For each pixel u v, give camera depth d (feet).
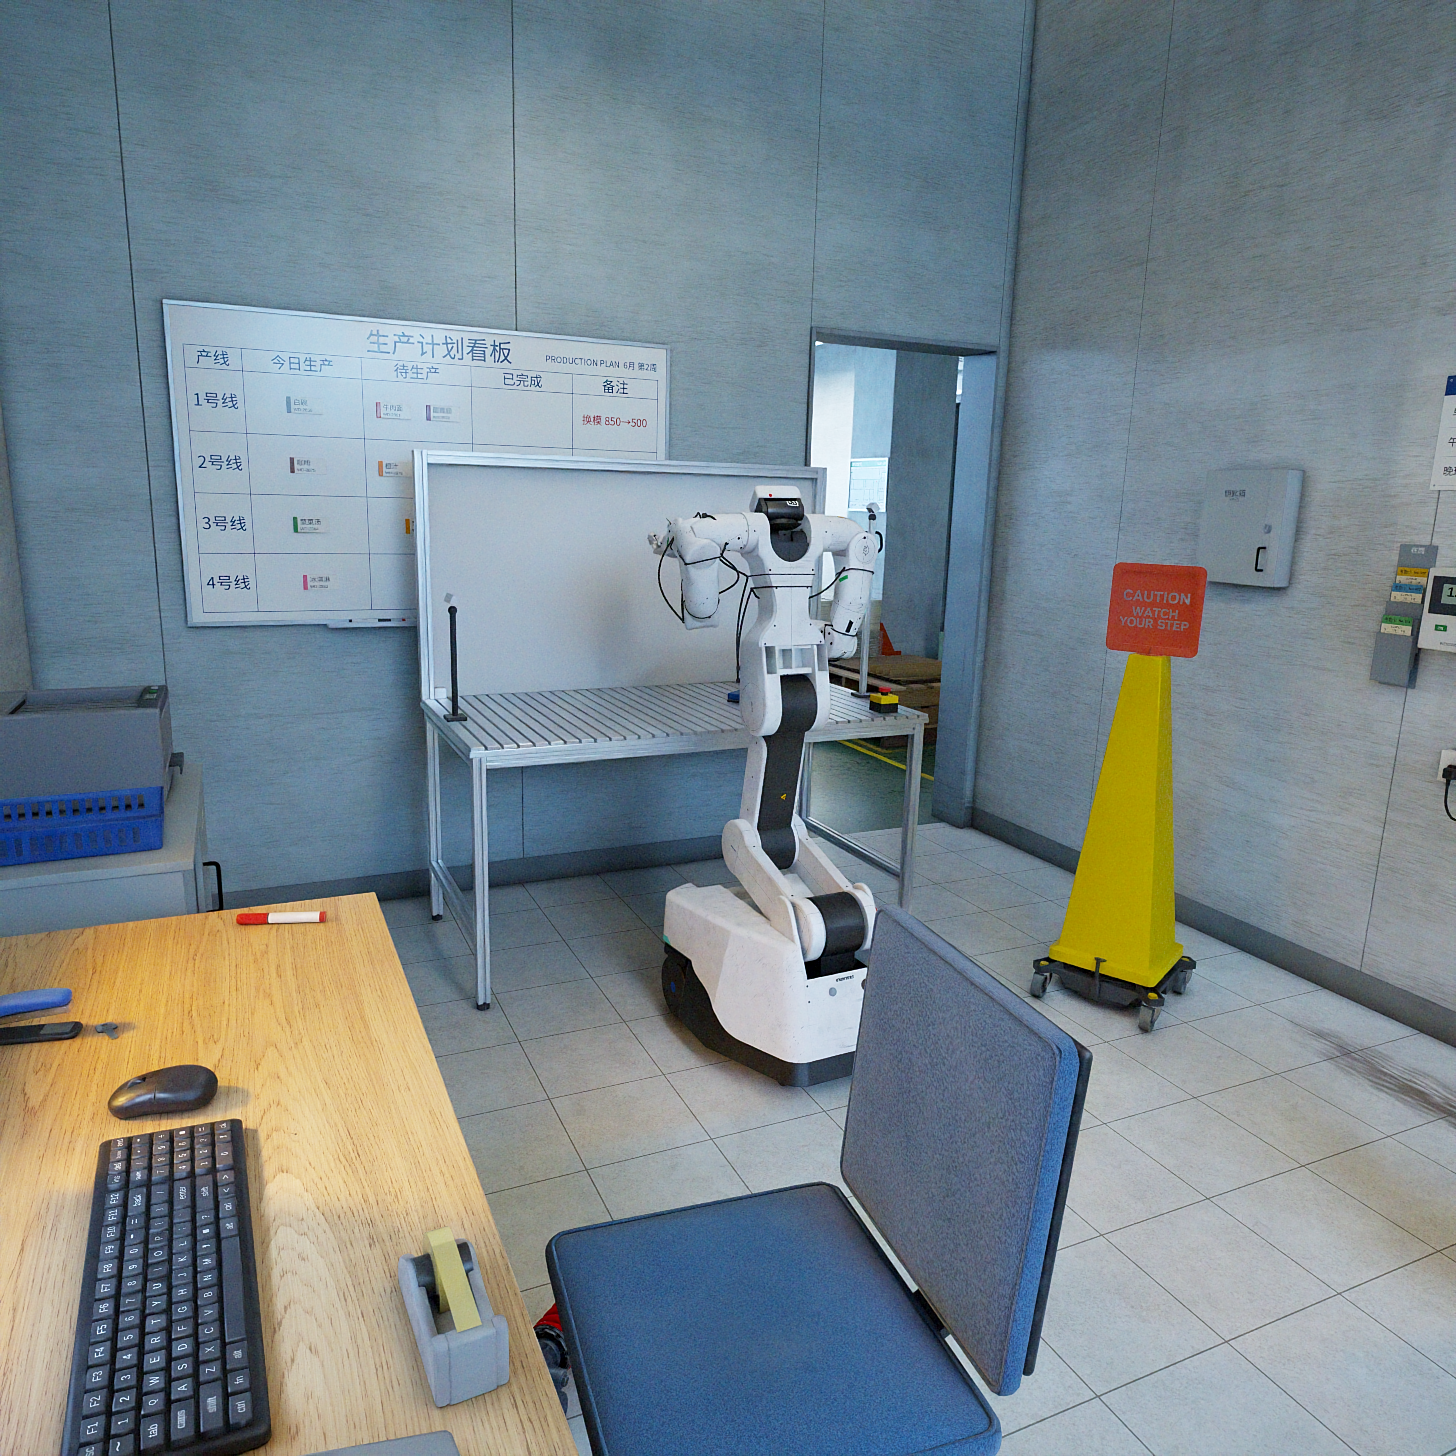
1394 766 9.985
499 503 11.384
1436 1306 6.443
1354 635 10.249
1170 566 9.628
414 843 12.429
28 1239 3.197
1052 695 14.125
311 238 10.729
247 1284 2.980
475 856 9.491
